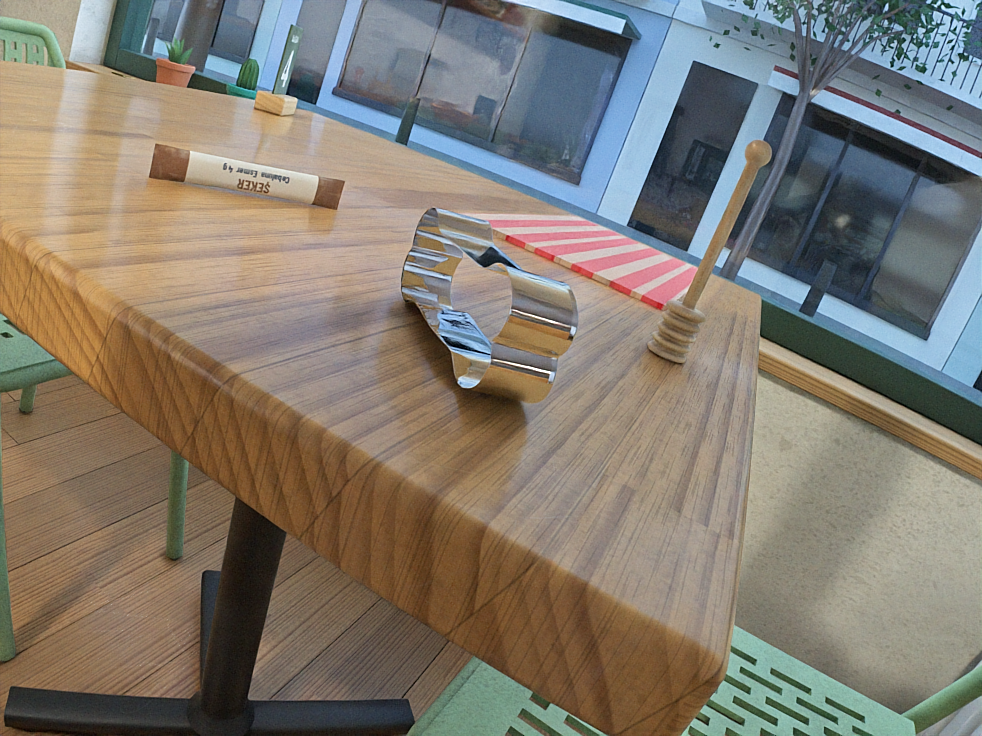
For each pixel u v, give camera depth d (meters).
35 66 0.535
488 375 0.177
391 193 0.475
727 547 0.158
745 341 0.427
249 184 0.320
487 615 0.133
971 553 0.911
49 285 0.176
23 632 0.794
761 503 1.045
